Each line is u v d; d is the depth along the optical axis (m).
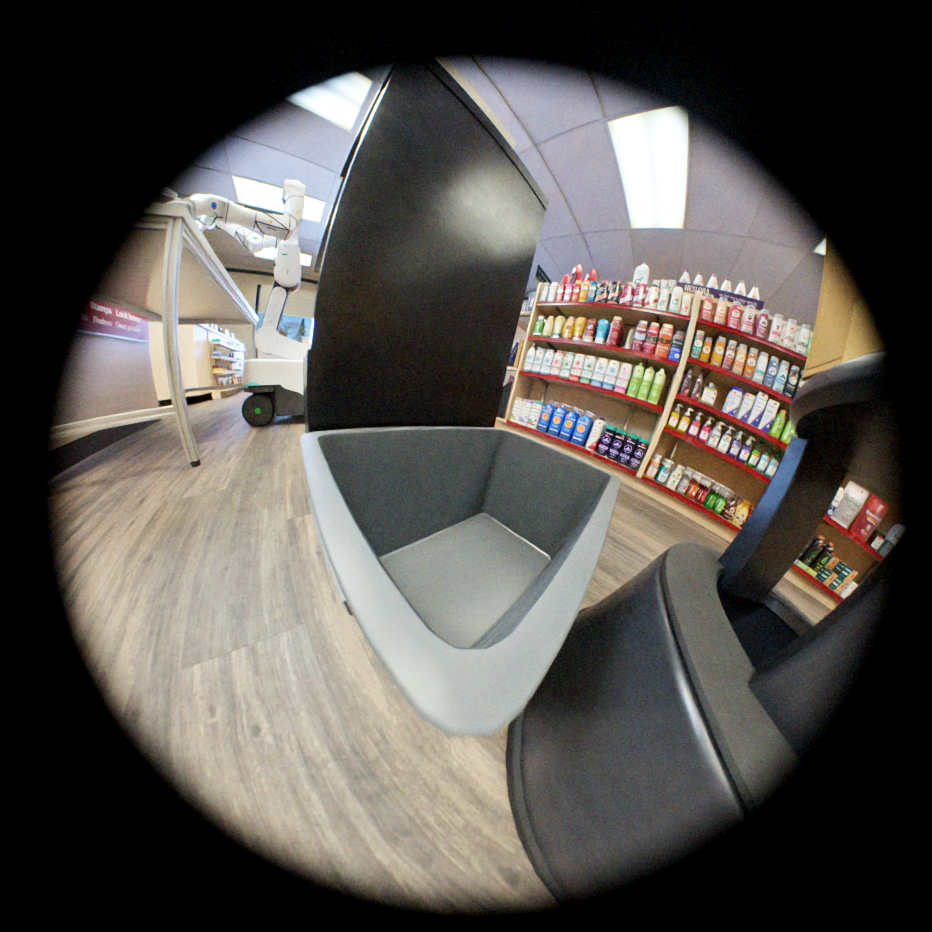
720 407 0.804
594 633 0.152
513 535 0.465
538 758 0.084
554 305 1.235
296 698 0.106
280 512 0.334
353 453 0.228
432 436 0.316
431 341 0.271
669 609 0.091
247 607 0.159
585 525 0.140
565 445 1.510
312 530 0.327
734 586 0.113
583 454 1.424
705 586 0.102
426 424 0.345
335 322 0.168
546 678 0.156
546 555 0.420
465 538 0.421
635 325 1.040
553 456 0.390
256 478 0.400
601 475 0.332
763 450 0.630
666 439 1.136
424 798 0.063
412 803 0.057
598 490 0.334
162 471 0.244
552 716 0.109
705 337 0.658
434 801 0.062
